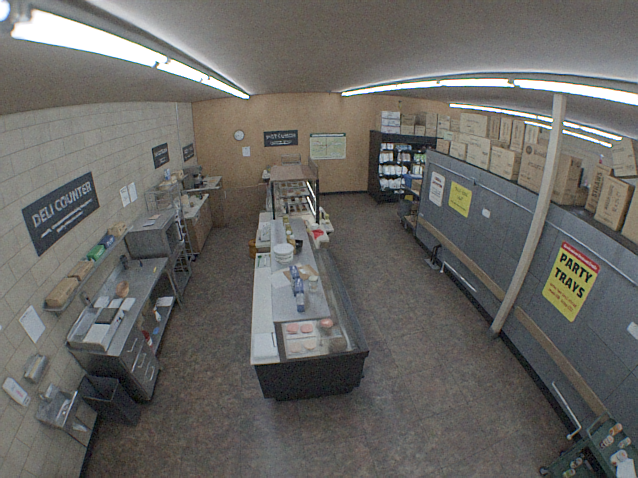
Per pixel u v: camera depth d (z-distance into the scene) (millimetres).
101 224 2740
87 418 1725
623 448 719
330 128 7540
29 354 1244
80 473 1236
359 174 8346
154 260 3383
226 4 772
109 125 2785
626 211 1456
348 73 3129
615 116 1406
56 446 1134
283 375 2266
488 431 1949
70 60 786
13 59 443
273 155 7670
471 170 3574
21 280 1323
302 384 2379
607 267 1482
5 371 922
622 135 2204
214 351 3127
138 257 3465
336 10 933
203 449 1949
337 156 7961
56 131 1739
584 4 306
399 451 1963
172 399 2420
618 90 699
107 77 1425
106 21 570
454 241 4235
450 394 2467
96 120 2457
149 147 4167
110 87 1814
